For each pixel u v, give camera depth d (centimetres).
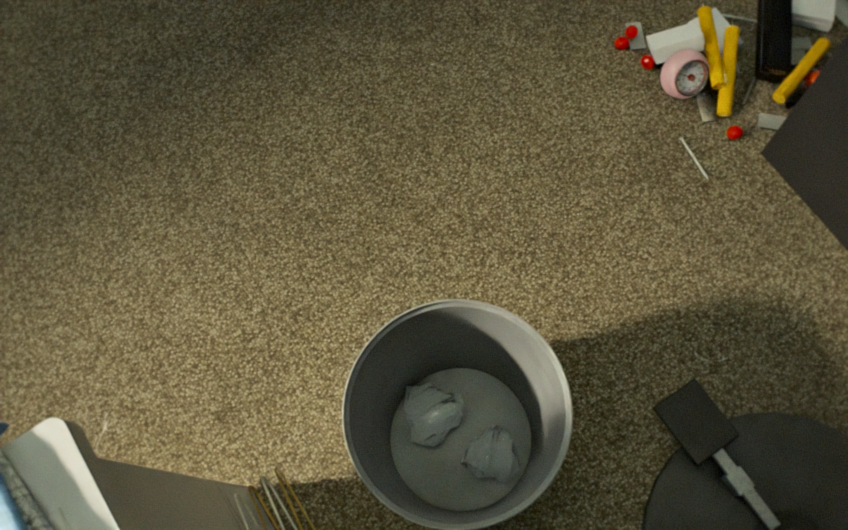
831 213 110.5
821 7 122.0
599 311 111.3
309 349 111.7
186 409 109.9
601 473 104.4
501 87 123.5
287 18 129.5
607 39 125.2
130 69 128.0
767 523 96.6
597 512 102.9
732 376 107.5
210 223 118.7
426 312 85.9
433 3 129.0
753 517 99.1
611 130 120.1
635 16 126.3
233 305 114.4
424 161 120.1
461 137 121.1
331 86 125.1
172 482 76.5
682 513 100.6
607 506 103.0
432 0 129.2
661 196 116.3
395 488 92.2
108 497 56.5
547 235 115.3
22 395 111.8
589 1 127.6
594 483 104.0
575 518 102.8
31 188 122.1
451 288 113.5
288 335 112.5
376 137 121.8
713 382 107.4
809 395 106.1
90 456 58.1
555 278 113.2
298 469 106.6
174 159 122.4
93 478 56.1
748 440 103.2
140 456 108.2
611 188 117.1
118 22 131.1
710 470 102.1
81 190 121.5
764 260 112.4
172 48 128.9
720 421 100.0
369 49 126.9
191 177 121.3
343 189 119.3
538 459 94.8
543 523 102.8
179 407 110.1
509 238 115.5
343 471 106.2
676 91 117.9
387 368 93.8
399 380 101.5
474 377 108.9
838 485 100.3
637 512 102.6
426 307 85.3
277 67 126.7
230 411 109.5
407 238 116.3
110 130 124.6
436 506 103.7
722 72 117.2
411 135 121.6
